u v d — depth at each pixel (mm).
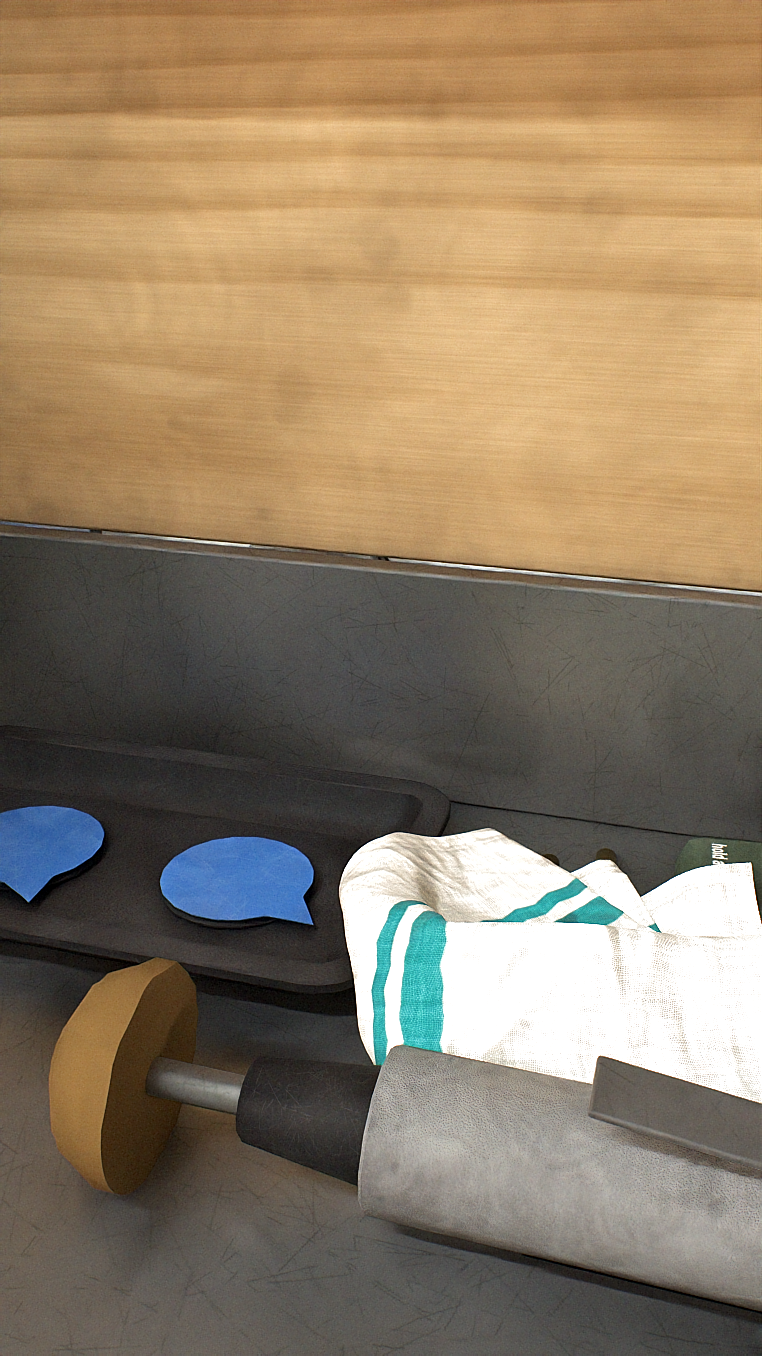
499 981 350
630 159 426
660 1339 296
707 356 444
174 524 527
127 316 497
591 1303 305
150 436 515
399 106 440
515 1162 293
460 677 505
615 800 507
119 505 531
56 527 3419
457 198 446
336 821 503
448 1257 317
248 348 489
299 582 508
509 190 441
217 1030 396
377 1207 304
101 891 461
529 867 442
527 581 483
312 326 479
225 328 488
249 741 544
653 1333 297
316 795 506
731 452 454
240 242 474
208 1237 322
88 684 556
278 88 449
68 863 470
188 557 518
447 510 492
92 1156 309
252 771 513
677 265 435
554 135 430
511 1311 303
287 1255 317
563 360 458
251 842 485
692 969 361
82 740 536
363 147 448
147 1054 328
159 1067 331
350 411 487
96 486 530
